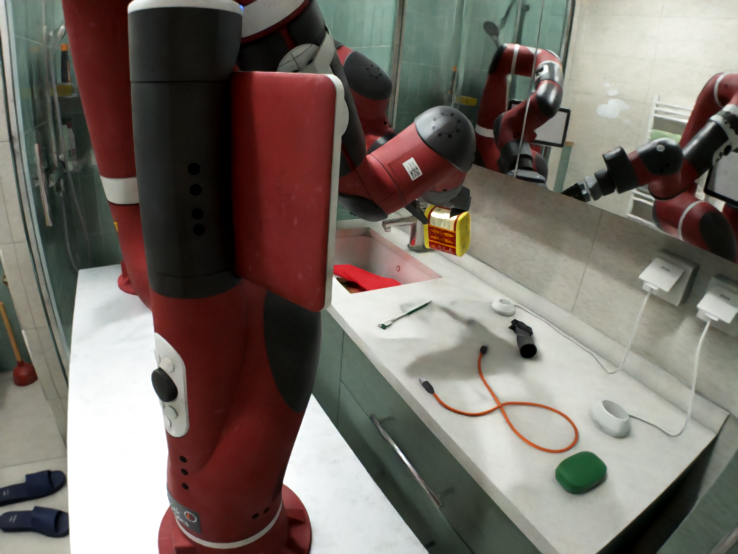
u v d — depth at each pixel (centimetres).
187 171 27.8
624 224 81.8
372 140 89.9
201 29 24.4
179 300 31.7
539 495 55.3
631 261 81.4
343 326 97.1
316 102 24.4
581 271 93.0
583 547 47.2
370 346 87.1
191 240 30.0
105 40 35.4
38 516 111.0
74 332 88.5
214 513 39.6
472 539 65.0
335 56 38.0
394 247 142.4
